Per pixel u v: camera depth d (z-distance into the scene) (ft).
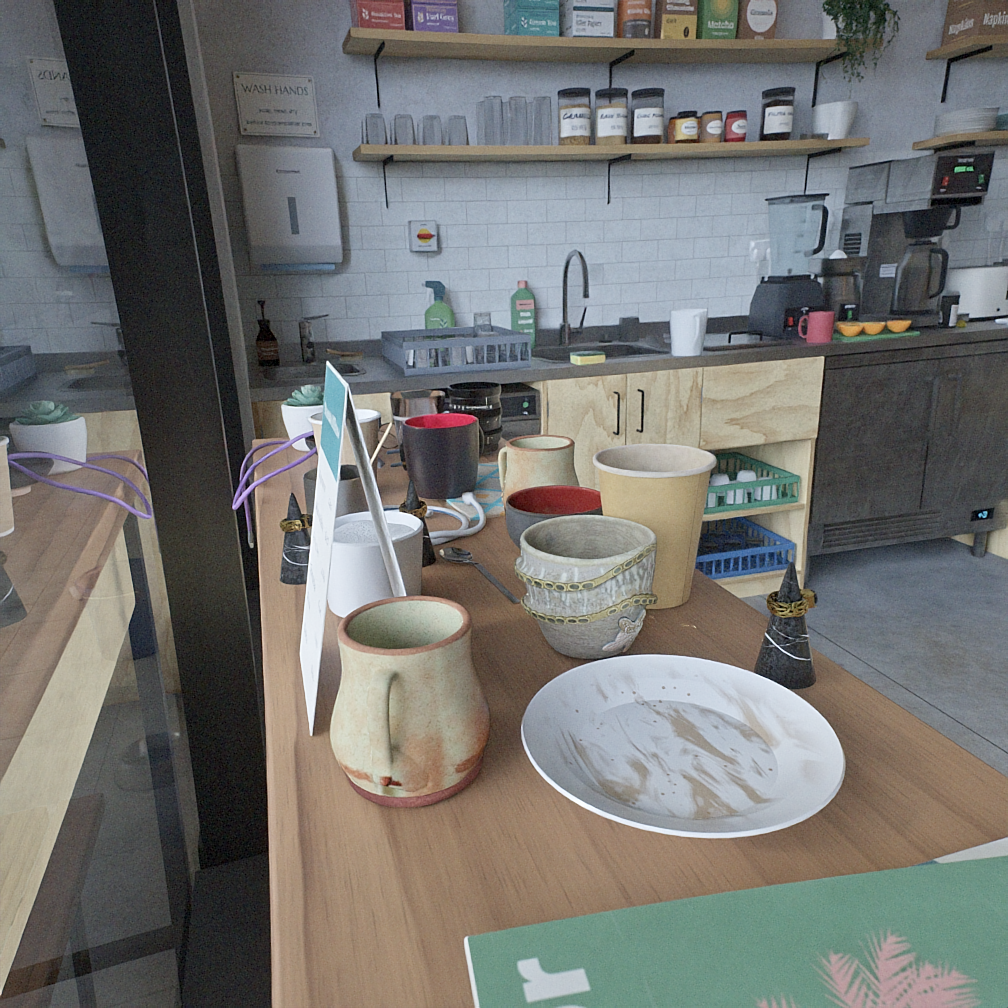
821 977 0.978
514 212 9.667
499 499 2.916
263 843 3.922
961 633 8.879
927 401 9.676
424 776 1.294
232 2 8.379
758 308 9.844
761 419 9.068
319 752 1.485
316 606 1.595
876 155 10.833
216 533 3.465
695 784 1.340
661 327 10.588
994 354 9.757
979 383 9.812
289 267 8.877
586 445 8.536
